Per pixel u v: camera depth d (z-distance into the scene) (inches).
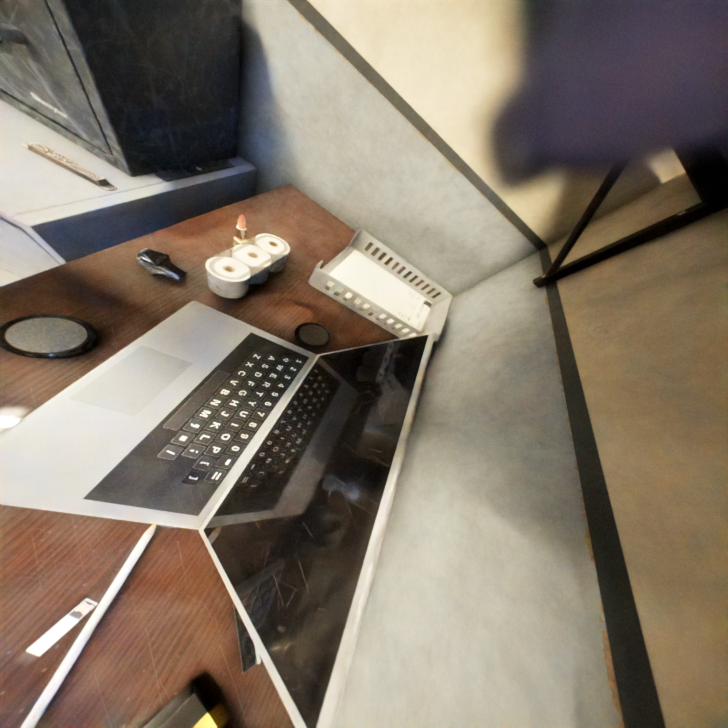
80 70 11.08
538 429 10.89
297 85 16.92
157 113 14.35
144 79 12.75
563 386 11.38
